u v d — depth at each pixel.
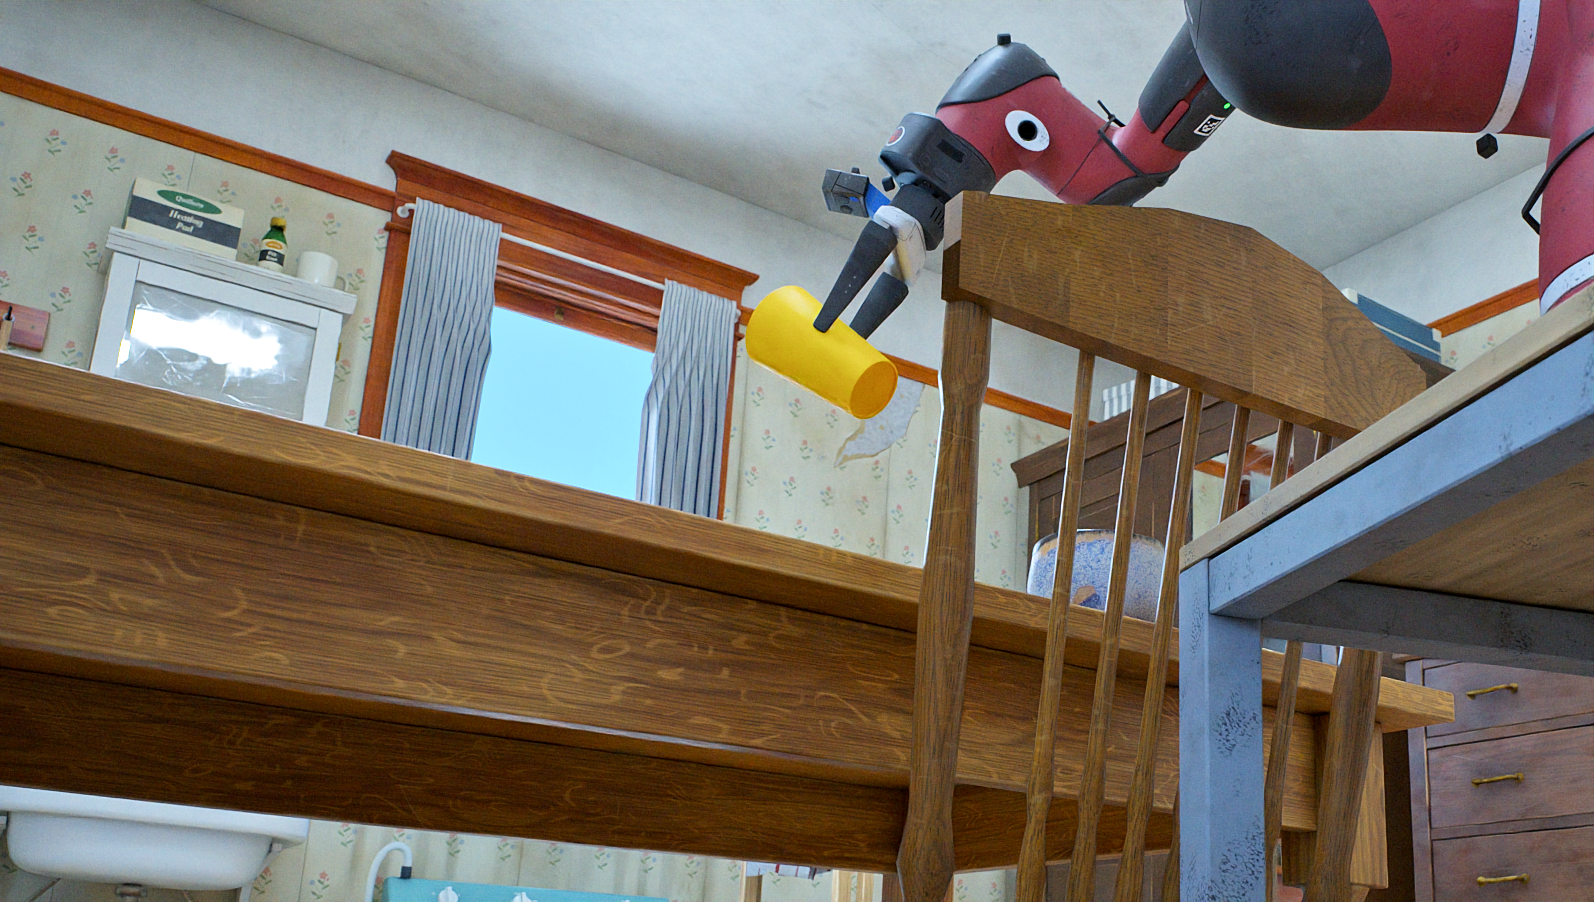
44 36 3.177
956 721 0.905
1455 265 4.014
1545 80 0.863
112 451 0.771
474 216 3.609
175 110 3.308
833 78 3.602
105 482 0.788
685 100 3.709
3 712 1.289
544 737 1.538
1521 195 3.878
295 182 3.435
